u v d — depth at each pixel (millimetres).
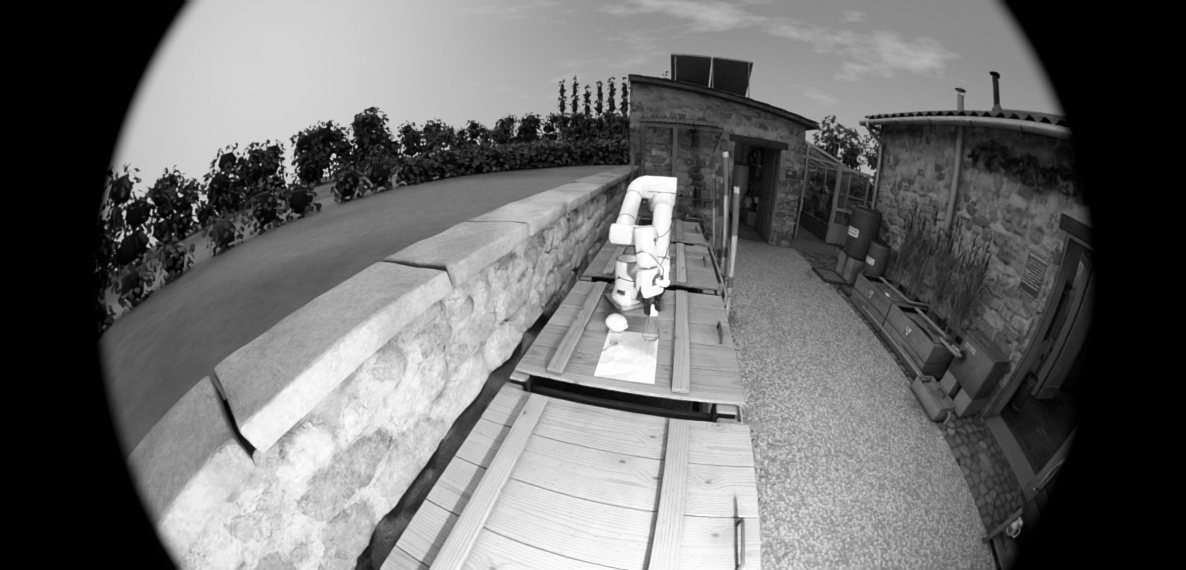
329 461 383
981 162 1075
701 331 1246
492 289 1057
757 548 435
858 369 2091
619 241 1155
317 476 346
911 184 2511
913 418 1406
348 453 437
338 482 387
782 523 1081
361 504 442
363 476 459
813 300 3367
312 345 397
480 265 876
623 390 955
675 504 564
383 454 534
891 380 1863
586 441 765
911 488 916
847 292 3477
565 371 1033
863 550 741
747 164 7472
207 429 152
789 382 2093
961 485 672
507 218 1252
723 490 595
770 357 2407
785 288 3697
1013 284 836
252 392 259
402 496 589
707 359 1075
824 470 1310
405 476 597
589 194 1969
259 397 256
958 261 1544
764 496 1263
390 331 541
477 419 995
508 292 1150
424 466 678
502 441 751
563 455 720
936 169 1918
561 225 1644
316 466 338
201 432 139
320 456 355
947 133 1549
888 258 2999
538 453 723
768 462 1469
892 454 1214
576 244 1963
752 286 3748
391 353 579
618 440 767
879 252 3038
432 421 742
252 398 248
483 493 581
